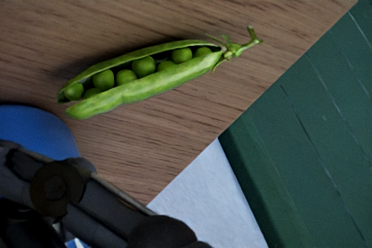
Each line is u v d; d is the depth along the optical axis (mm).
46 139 375
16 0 342
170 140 444
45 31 359
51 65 375
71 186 224
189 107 429
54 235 234
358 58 1195
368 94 1133
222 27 393
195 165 758
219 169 778
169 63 379
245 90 433
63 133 388
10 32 353
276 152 871
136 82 369
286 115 939
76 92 370
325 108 1017
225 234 719
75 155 386
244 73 423
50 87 385
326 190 887
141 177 460
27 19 351
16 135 368
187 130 442
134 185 464
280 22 403
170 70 373
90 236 222
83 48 374
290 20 405
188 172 744
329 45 1157
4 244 237
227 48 385
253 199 769
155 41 385
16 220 238
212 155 786
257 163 797
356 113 1066
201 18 384
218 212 733
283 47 418
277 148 878
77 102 399
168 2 370
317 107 1004
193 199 722
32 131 373
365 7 1362
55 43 366
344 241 842
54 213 224
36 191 227
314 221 831
